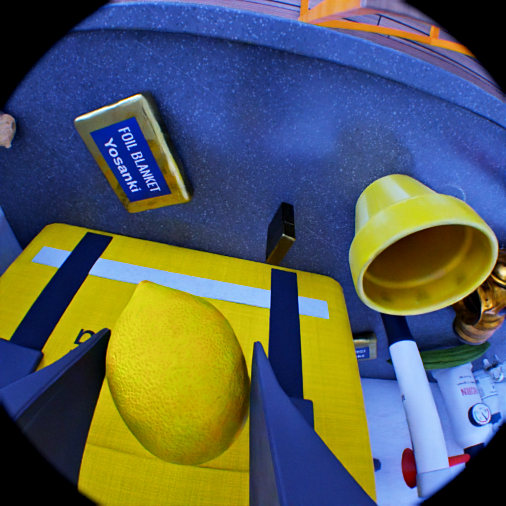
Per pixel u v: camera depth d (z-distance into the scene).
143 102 0.179
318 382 0.222
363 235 0.183
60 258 0.251
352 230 0.273
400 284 0.227
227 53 0.170
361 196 0.236
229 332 0.106
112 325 0.218
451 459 0.369
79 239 0.276
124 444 0.160
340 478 0.053
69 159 0.233
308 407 0.197
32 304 0.211
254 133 0.210
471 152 0.202
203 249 0.307
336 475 0.054
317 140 0.210
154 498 0.136
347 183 0.236
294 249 0.298
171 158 0.211
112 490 0.132
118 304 0.233
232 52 0.169
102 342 0.100
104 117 0.186
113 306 0.231
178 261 0.286
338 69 0.172
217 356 0.094
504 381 0.585
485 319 0.291
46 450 0.063
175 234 0.294
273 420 0.069
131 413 0.085
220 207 0.264
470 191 0.229
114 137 0.197
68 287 0.230
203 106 0.197
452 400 0.442
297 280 0.304
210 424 0.086
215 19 0.144
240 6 0.763
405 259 0.238
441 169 0.217
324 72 0.174
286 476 0.053
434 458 0.182
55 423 0.070
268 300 0.273
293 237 0.218
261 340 0.240
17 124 0.206
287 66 0.174
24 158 0.232
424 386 0.227
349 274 0.321
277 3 0.751
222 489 0.148
